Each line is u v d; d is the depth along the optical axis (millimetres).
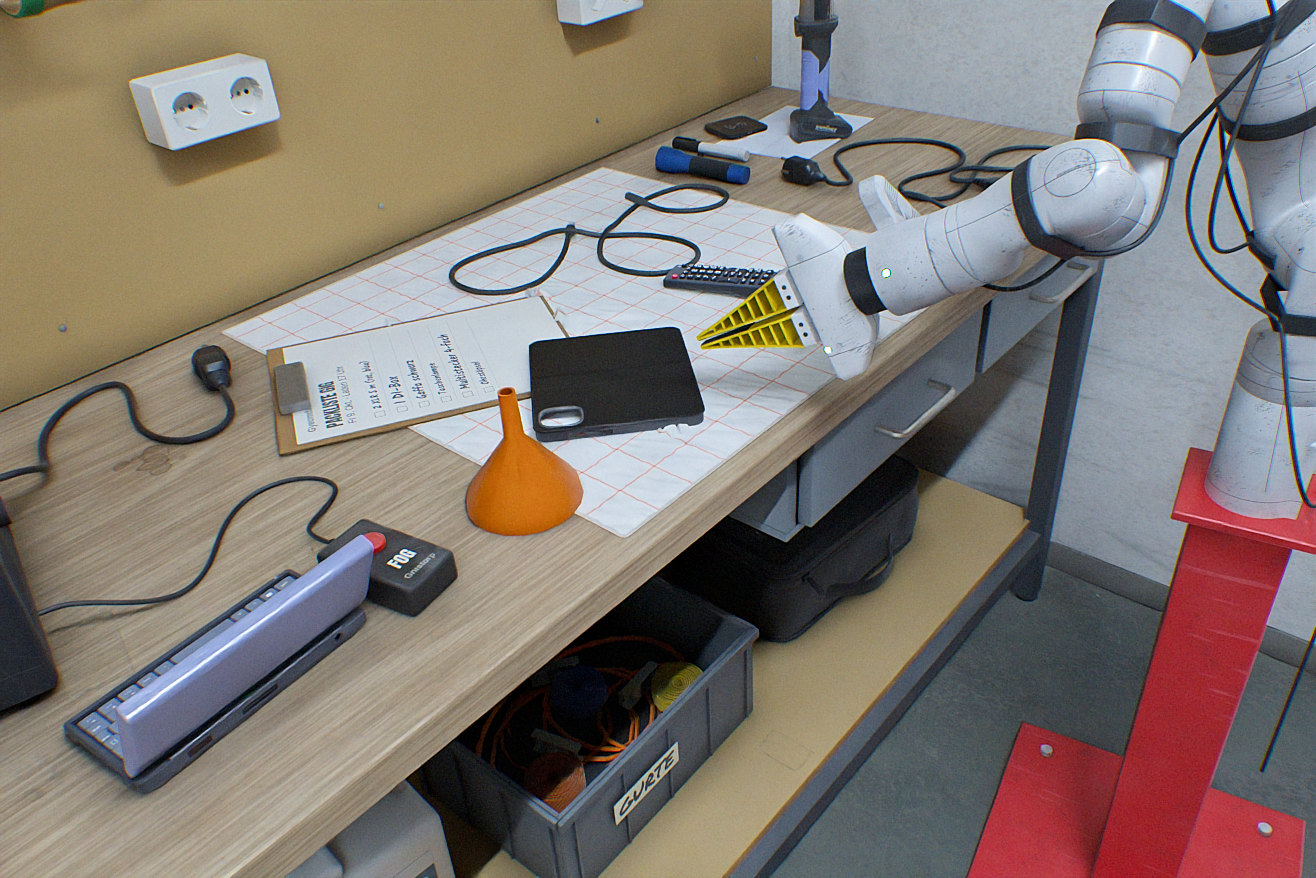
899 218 904
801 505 1142
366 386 1111
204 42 1153
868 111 1807
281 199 1282
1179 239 1685
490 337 1187
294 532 920
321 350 1182
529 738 1544
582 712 1525
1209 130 998
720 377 1098
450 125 1437
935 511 1997
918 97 1864
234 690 709
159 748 673
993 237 817
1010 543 1912
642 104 1715
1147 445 1882
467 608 827
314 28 1243
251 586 863
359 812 712
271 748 722
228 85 1139
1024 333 1468
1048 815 1646
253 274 1286
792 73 2009
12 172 1053
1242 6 883
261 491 969
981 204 828
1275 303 1033
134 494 980
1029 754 1743
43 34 1035
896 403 1214
